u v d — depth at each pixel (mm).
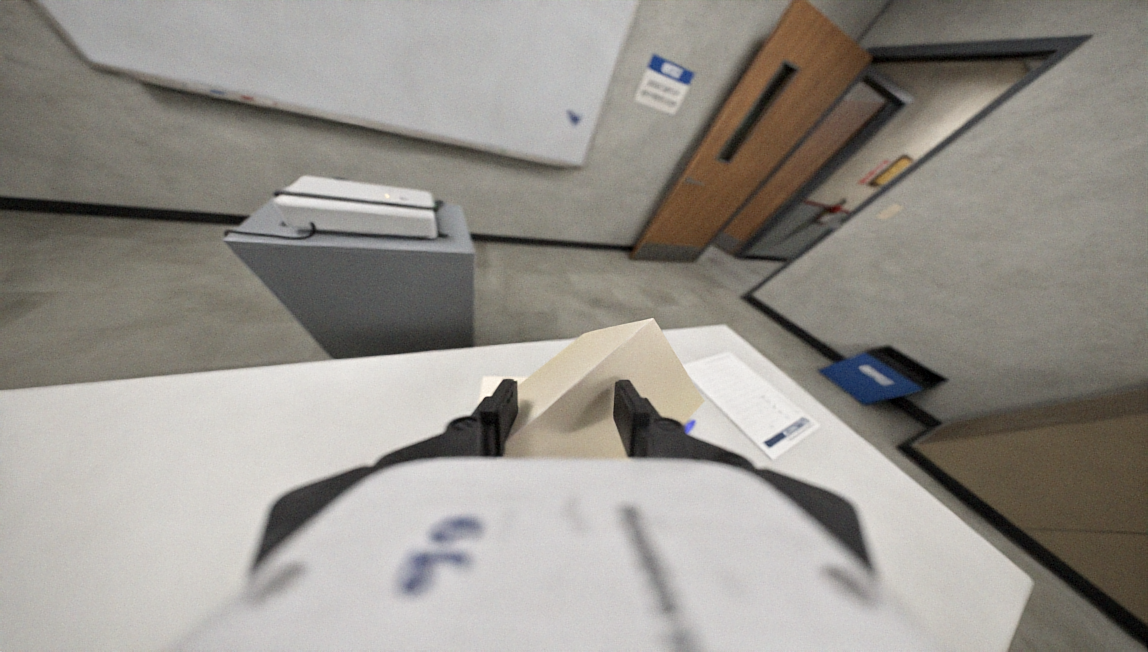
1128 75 1139
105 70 1121
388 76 1353
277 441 341
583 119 1762
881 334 1873
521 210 2221
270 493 302
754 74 1639
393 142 1597
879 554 403
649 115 1865
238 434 338
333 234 654
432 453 84
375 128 1462
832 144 2788
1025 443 1138
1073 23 1223
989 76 2372
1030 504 1142
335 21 1168
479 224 2224
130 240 1423
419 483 58
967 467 1276
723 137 1942
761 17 1574
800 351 2143
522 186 2048
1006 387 1468
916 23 1605
